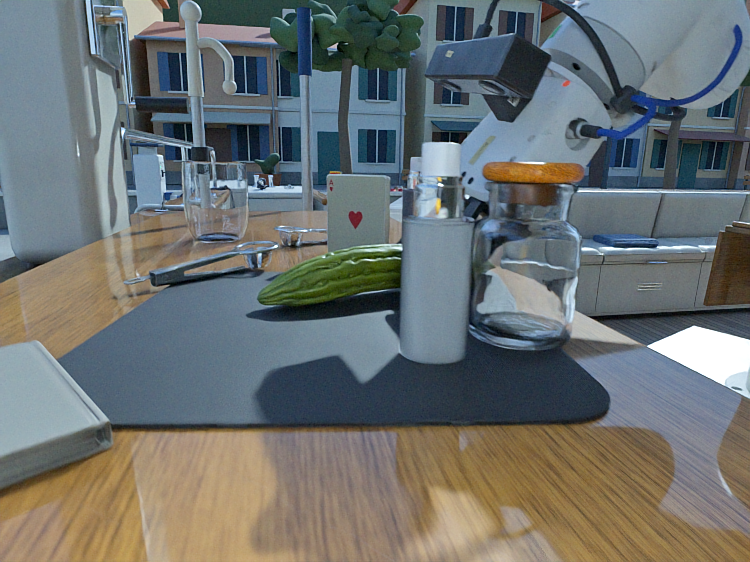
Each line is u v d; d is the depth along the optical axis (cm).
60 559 12.2
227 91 98.5
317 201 262.5
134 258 50.3
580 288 296.8
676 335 58.8
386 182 47.2
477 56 30.2
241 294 36.5
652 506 14.5
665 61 36.6
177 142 156.0
